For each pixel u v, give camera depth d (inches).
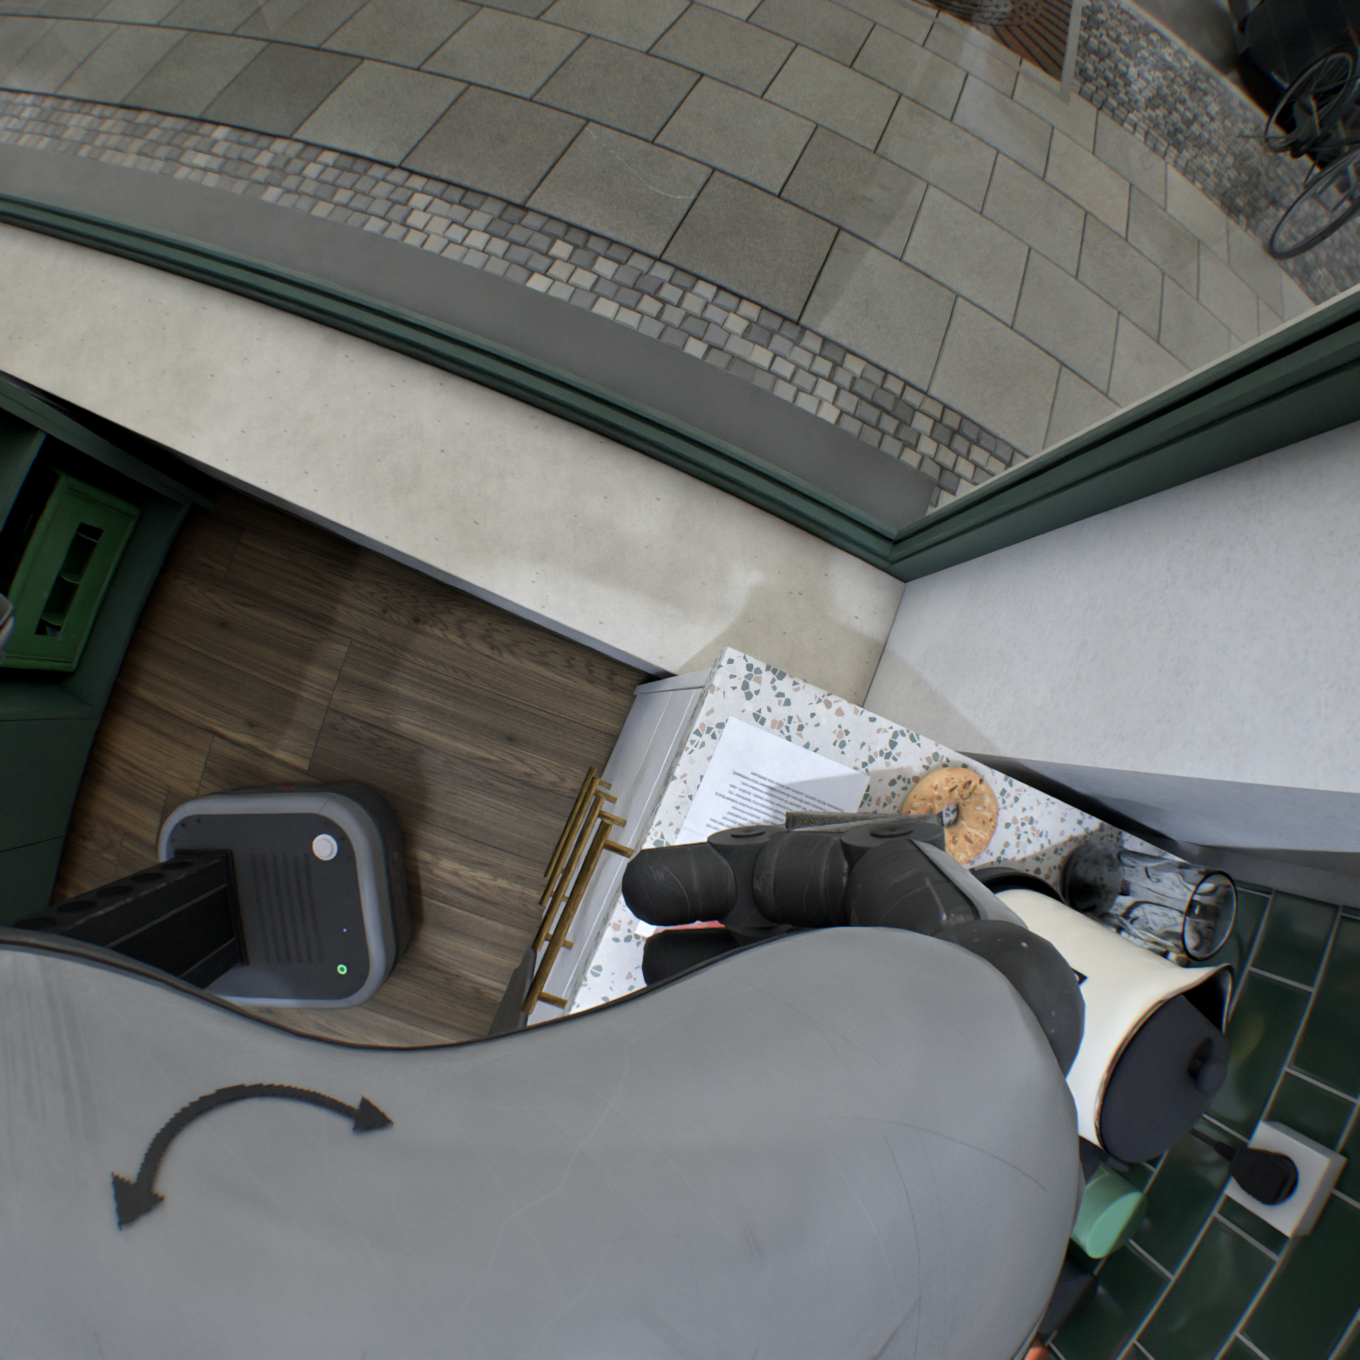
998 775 19.63
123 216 32.53
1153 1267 14.24
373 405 34.37
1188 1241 13.78
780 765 18.47
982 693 26.19
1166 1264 13.91
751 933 4.37
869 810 18.83
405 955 49.54
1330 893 15.96
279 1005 38.74
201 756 47.79
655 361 37.67
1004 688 24.74
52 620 38.32
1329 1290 8.82
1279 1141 12.22
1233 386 13.98
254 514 49.89
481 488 35.09
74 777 41.12
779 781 18.43
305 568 50.42
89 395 31.19
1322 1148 11.31
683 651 36.28
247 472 32.90
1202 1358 10.56
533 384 34.21
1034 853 19.71
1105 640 19.76
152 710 47.22
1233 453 15.45
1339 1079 12.37
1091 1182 16.00
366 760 50.28
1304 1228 10.27
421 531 34.41
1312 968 15.21
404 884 47.89
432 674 51.66
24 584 33.25
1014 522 26.24
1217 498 16.34
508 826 51.80
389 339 33.60
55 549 35.48
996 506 26.28
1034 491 23.66
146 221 32.84
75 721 39.64
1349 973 13.80
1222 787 13.74
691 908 4.06
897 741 19.11
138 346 31.94
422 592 51.96
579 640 49.56
